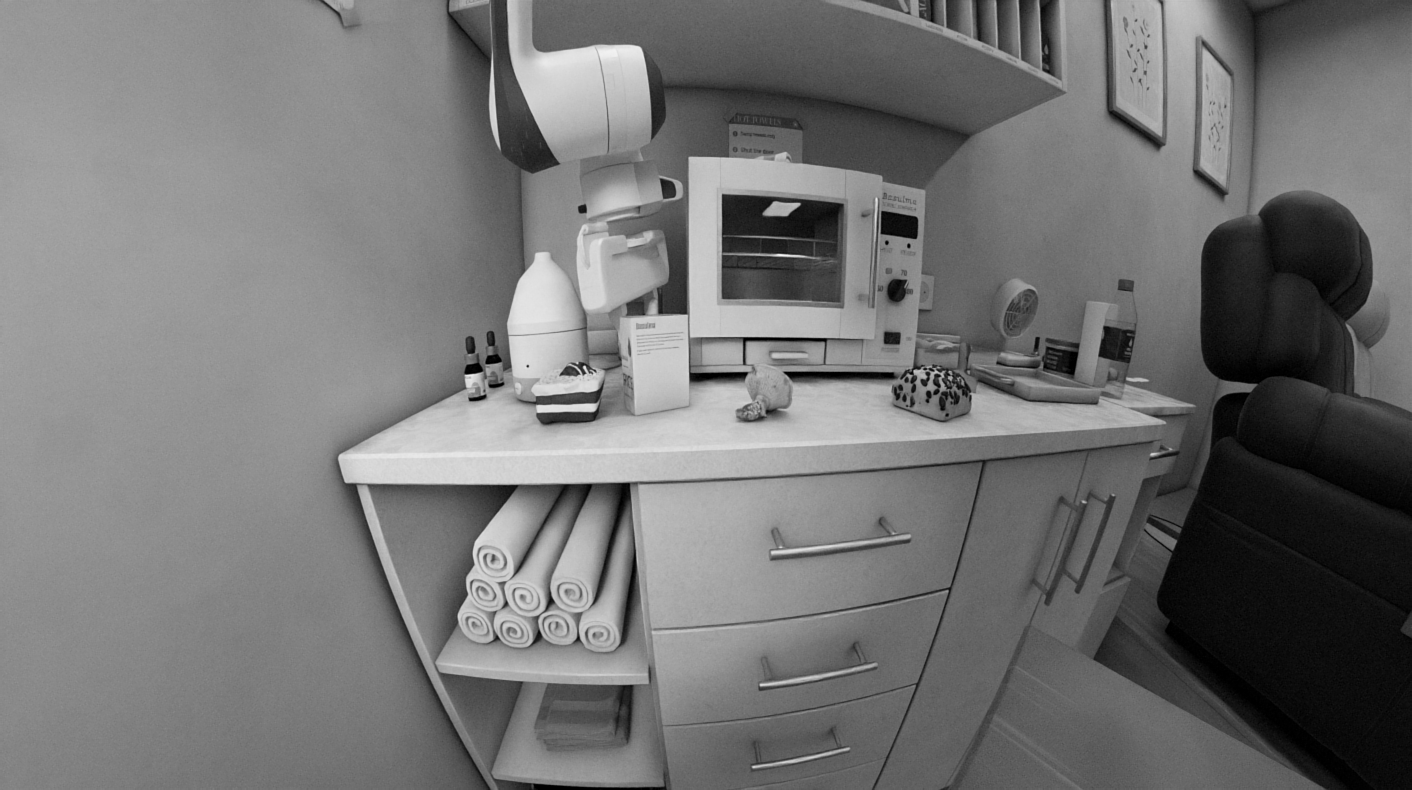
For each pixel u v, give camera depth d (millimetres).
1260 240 379
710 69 634
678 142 738
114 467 90
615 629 423
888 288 536
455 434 342
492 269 628
